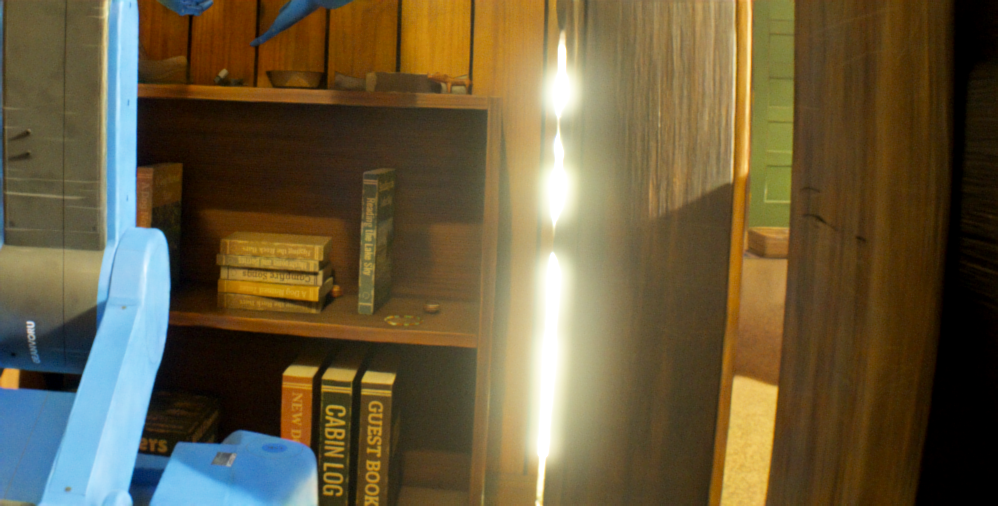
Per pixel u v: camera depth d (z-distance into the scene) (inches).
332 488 54.83
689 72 46.56
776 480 11.48
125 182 35.62
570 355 47.08
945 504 9.99
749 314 134.34
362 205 58.22
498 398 62.73
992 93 8.81
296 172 65.20
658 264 46.36
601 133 47.14
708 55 46.44
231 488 34.17
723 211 45.96
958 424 10.03
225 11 66.86
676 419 45.87
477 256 62.99
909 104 8.75
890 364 8.67
